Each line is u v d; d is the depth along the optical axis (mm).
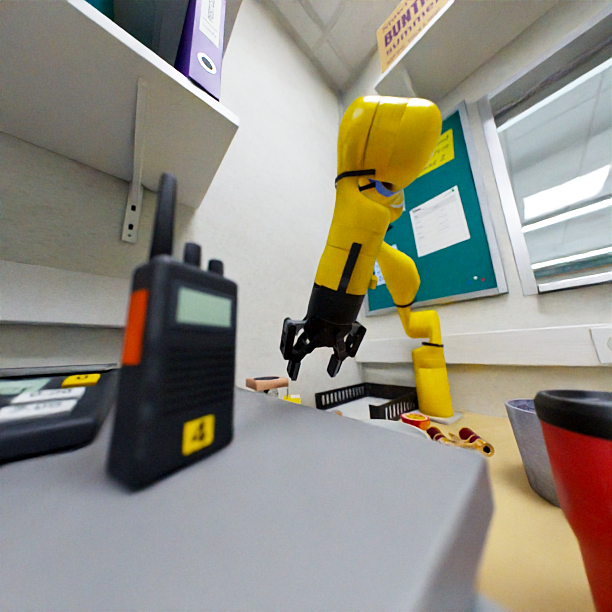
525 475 339
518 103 722
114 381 202
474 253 696
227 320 134
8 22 254
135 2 450
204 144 408
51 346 374
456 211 748
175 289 107
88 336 407
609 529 132
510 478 333
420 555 57
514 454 405
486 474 103
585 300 523
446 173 787
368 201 223
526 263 606
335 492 83
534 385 573
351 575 53
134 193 463
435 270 782
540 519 254
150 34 495
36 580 54
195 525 70
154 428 92
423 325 656
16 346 349
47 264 387
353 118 201
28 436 118
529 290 596
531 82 672
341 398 821
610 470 132
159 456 92
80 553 61
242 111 765
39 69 296
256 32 890
